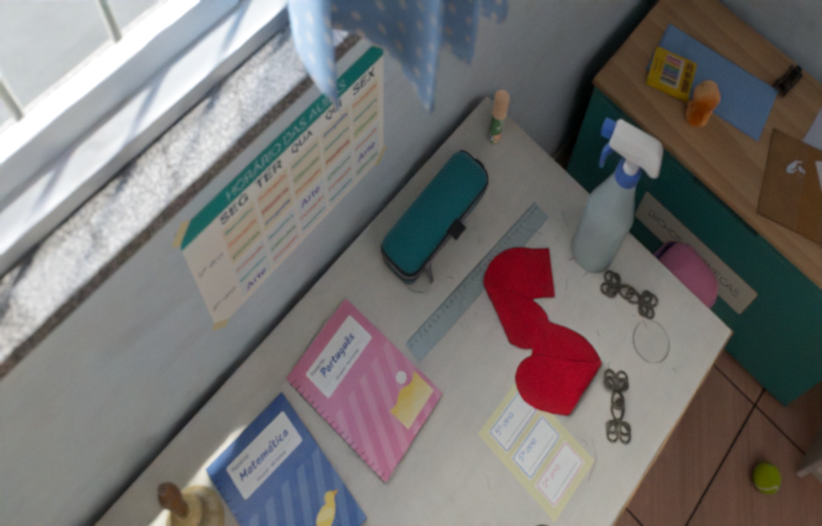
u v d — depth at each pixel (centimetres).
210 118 74.7
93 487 92.0
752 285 164.6
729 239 162.1
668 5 175.0
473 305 108.9
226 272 89.1
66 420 78.8
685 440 178.4
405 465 99.0
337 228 109.1
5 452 73.2
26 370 68.8
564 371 105.0
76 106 67.6
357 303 108.1
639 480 100.0
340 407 100.7
